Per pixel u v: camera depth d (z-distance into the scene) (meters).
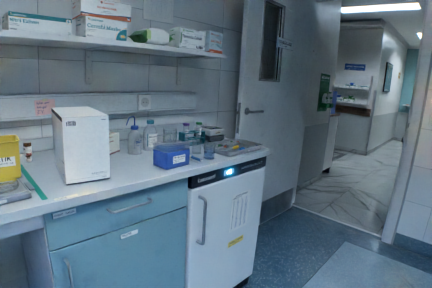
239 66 2.149
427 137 1.960
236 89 2.178
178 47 1.404
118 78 1.471
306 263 1.976
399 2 3.625
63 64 1.251
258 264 1.956
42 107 1.181
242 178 1.414
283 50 2.221
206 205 1.188
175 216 1.142
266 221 2.601
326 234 2.390
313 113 3.270
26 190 0.761
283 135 2.478
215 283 1.446
